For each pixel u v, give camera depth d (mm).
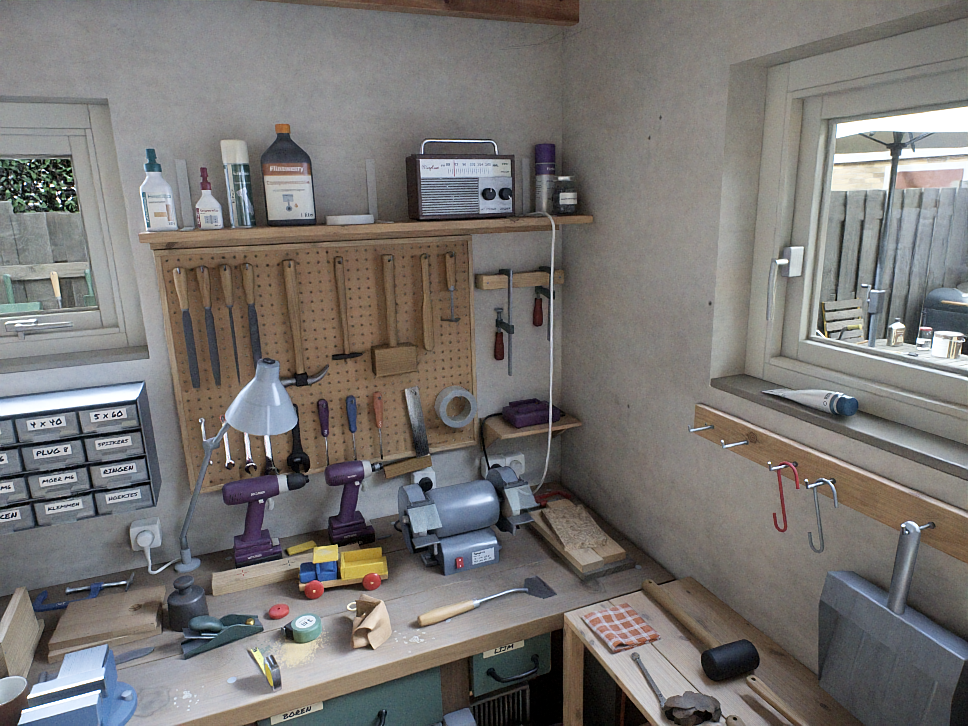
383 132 1663
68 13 1363
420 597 1509
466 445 1925
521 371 1976
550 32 1773
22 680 1149
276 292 1626
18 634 1273
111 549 1635
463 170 1607
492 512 1621
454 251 1782
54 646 1333
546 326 1974
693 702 1104
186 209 1525
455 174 1600
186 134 1495
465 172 1610
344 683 1270
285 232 1427
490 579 1573
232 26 1482
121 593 1495
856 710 1050
